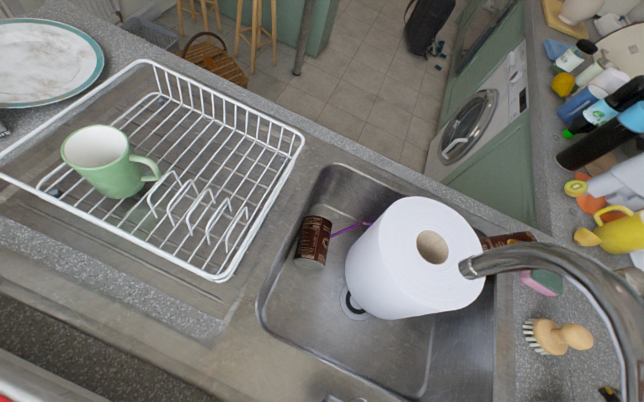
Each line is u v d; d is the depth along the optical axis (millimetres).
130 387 358
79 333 373
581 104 850
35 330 366
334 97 2075
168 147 542
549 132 855
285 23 2124
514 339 504
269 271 466
